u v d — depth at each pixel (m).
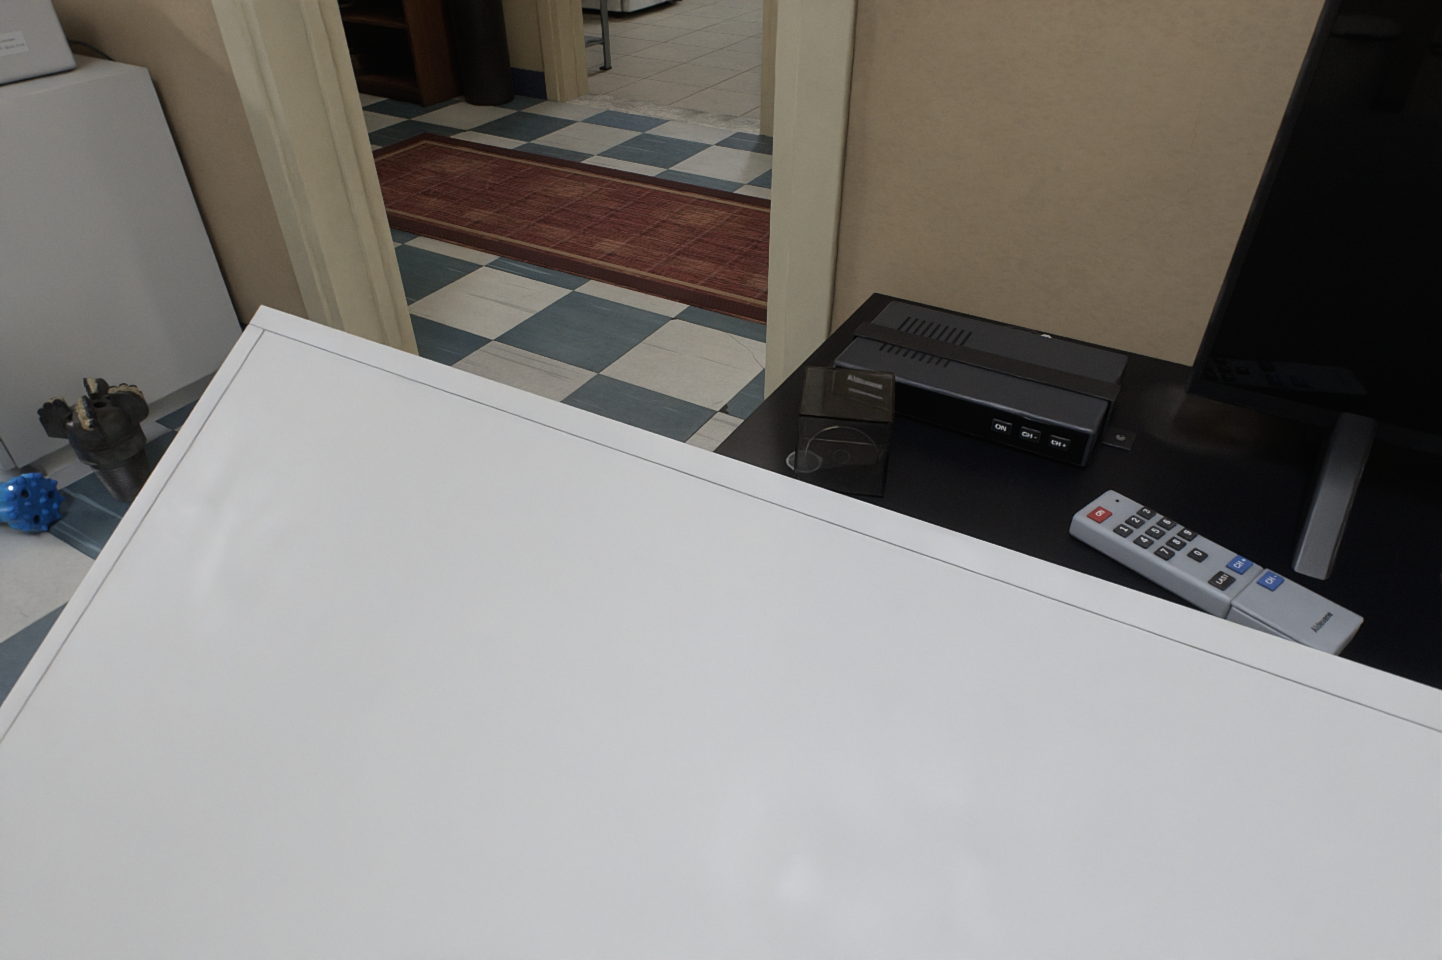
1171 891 0.331
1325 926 0.315
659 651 0.422
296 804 0.444
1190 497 0.749
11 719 0.513
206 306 1.801
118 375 1.692
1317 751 0.335
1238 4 0.763
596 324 2.119
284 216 1.605
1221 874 0.329
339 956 0.408
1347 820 0.324
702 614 0.423
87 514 1.568
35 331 1.548
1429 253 0.617
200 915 0.435
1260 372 0.714
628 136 3.297
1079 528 0.698
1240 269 0.683
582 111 3.566
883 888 0.358
